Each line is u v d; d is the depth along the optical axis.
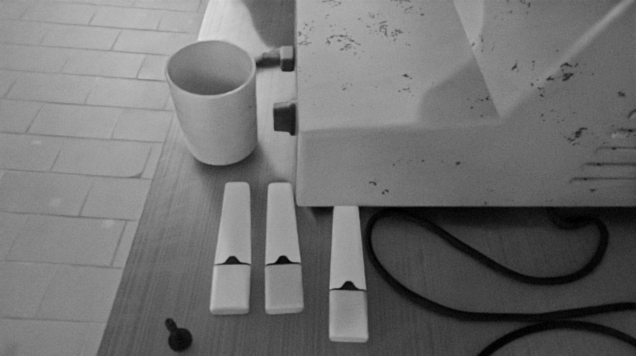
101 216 1.292
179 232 0.389
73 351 1.064
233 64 0.412
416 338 0.346
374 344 0.341
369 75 0.346
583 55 0.265
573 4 0.269
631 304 0.368
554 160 0.348
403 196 0.381
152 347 0.329
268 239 0.374
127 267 0.366
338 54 0.364
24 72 1.634
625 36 0.255
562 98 0.293
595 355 0.347
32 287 1.152
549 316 0.357
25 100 1.551
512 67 0.307
